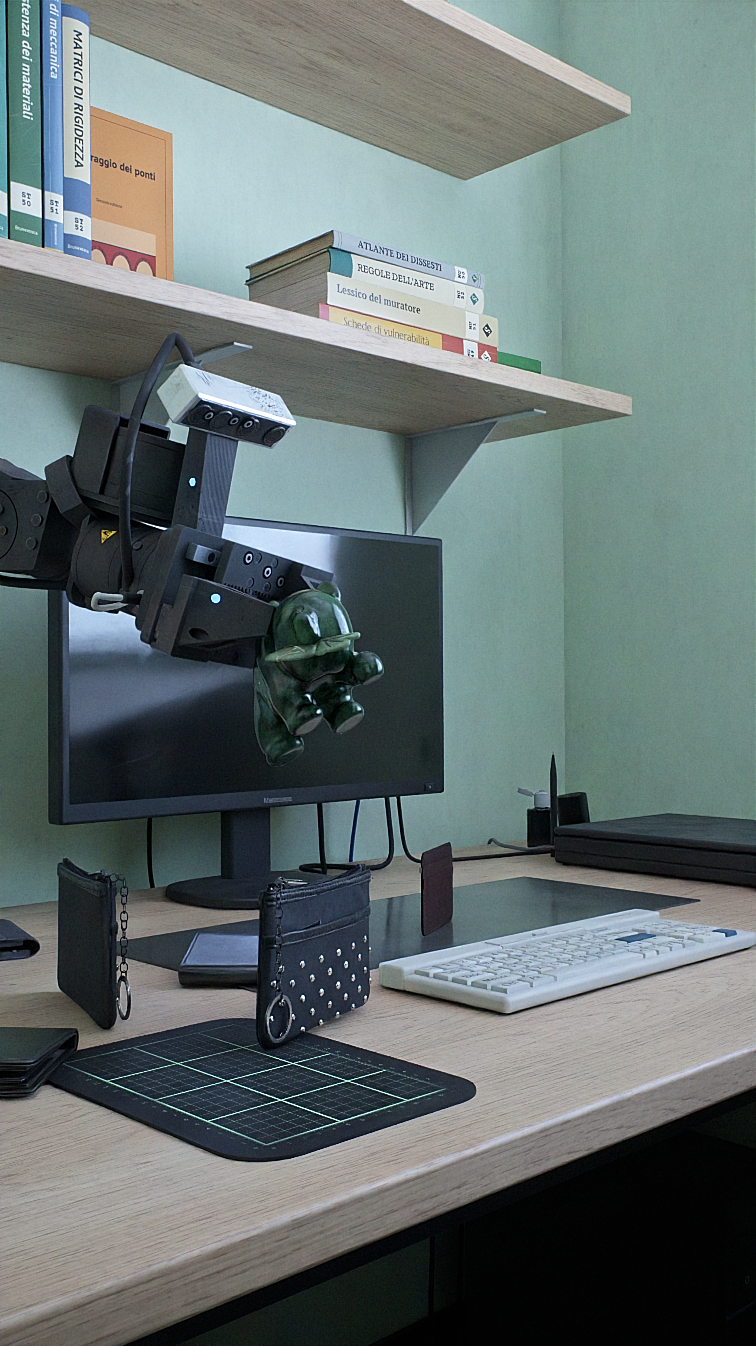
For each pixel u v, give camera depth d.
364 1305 1.798
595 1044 0.843
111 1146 0.662
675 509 1.964
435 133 1.798
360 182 1.820
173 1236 0.553
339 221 1.792
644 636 2.003
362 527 1.814
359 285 1.458
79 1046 0.847
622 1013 0.923
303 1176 0.619
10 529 0.820
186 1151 0.653
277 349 1.394
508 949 1.060
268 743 0.752
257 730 0.757
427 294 1.534
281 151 1.723
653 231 1.995
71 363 1.449
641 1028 0.882
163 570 0.731
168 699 1.350
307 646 0.689
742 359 1.883
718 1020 0.903
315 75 1.628
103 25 1.505
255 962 1.016
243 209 1.678
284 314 1.332
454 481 1.944
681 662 1.955
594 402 1.686
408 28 1.515
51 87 1.181
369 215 1.831
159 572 0.733
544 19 2.101
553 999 0.948
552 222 2.110
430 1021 0.903
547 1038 0.858
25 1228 0.563
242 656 0.775
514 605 2.034
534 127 1.781
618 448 2.040
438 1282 1.898
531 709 2.059
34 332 1.324
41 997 0.984
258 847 1.488
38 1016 0.926
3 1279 0.515
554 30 2.118
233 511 1.660
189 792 1.366
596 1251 1.635
